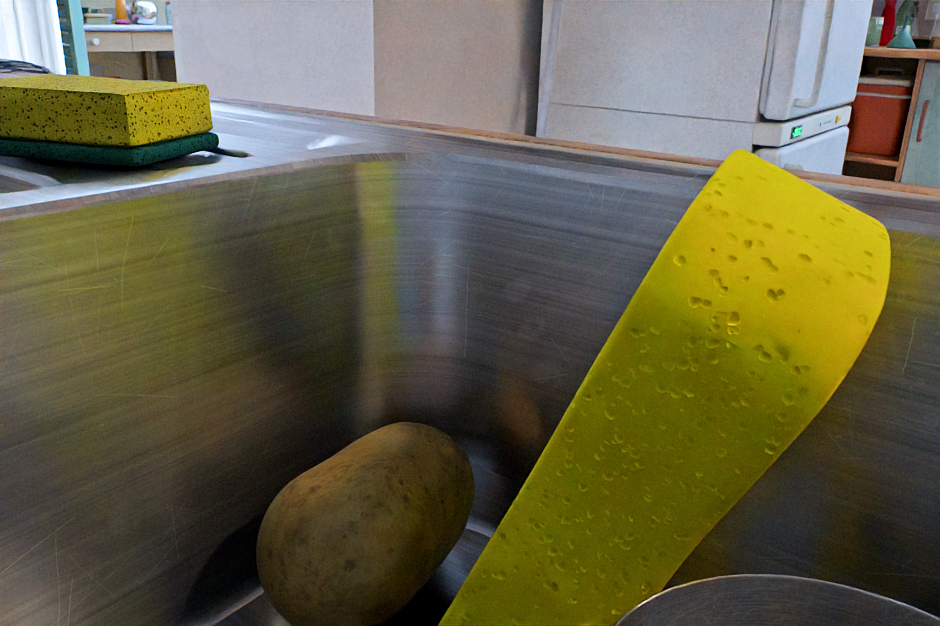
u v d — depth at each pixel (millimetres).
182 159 362
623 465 216
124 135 326
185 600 316
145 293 281
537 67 2153
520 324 353
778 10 1715
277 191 320
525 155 357
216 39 1948
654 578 228
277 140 416
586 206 323
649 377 196
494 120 2052
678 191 300
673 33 1833
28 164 341
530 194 337
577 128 2042
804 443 289
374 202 357
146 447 291
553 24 1921
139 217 275
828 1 1656
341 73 1731
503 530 242
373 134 406
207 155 373
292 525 287
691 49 1817
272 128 425
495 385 368
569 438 221
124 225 271
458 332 373
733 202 194
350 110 1743
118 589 291
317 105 1800
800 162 1893
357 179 351
